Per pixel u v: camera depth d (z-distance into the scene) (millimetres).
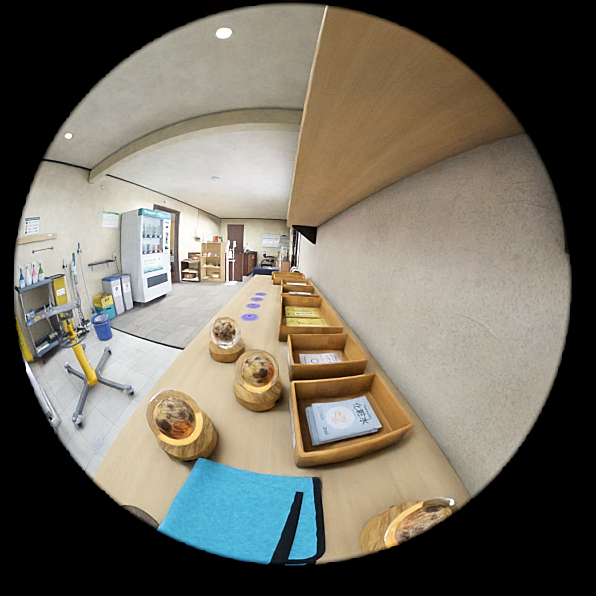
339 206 504
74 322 865
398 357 238
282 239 5056
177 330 1794
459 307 130
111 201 1437
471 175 86
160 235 2485
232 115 914
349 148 178
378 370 271
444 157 114
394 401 151
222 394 199
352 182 299
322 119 125
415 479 53
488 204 75
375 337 326
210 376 231
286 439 141
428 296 188
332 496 64
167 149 1269
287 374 264
